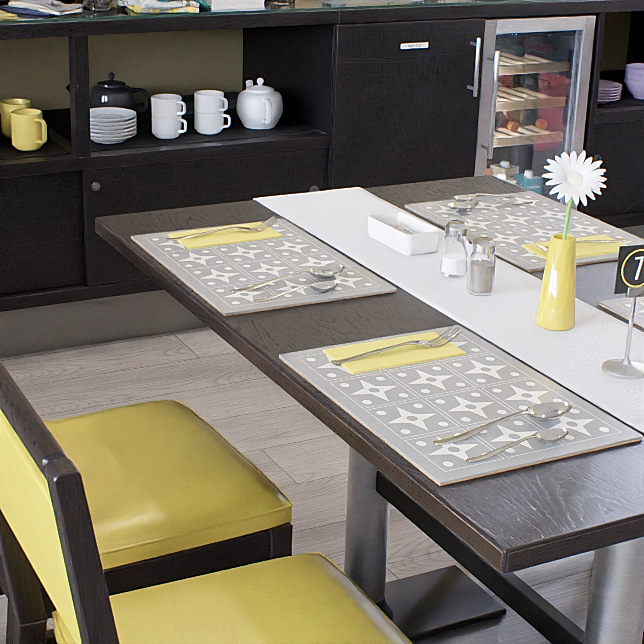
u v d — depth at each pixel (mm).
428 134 3947
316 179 3849
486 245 1931
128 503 1940
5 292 3551
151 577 1904
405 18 3791
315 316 1860
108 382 3500
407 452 1463
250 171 3743
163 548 1900
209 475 2028
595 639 1789
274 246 2134
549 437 1502
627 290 1666
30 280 3572
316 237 2202
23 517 1410
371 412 1558
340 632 1652
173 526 1910
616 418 1575
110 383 3495
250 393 3463
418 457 1453
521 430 1524
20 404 1292
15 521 1476
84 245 3602
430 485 1404
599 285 2021
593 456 1479
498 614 2520
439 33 3852
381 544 2400
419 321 1854
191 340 3792
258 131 3827
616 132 4330
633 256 1652
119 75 4102
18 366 3580
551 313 1825
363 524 2376
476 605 2534
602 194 4388
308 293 1932
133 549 1876
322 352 1725
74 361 3624
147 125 3856
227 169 3708
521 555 1295
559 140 4280
